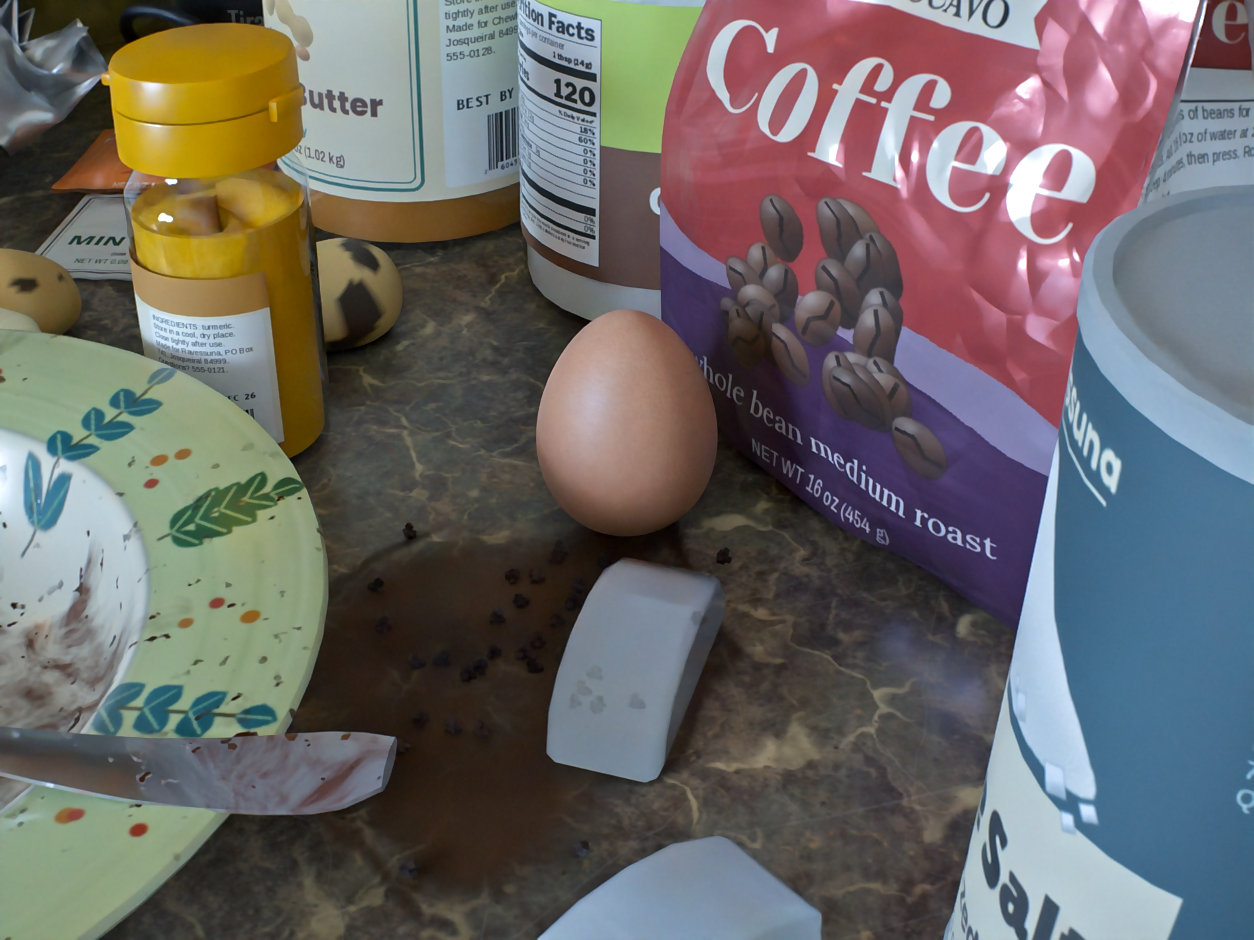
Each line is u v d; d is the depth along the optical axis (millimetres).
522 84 447
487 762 315
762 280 366
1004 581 342
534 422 423
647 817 303
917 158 320
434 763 315
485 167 497
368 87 474
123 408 353
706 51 371
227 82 340
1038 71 298
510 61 484
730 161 363
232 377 378
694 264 391
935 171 317
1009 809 227
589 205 439
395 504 391
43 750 256
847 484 370
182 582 302
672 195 390
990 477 330
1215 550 174
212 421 345
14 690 316
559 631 350
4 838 245
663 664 341
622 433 348
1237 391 174
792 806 306
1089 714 201
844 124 332
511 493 395
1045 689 211
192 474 331
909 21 324
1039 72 298
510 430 420
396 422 423
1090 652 198
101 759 255
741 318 379
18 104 534
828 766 315
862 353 345
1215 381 176
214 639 286
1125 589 188
